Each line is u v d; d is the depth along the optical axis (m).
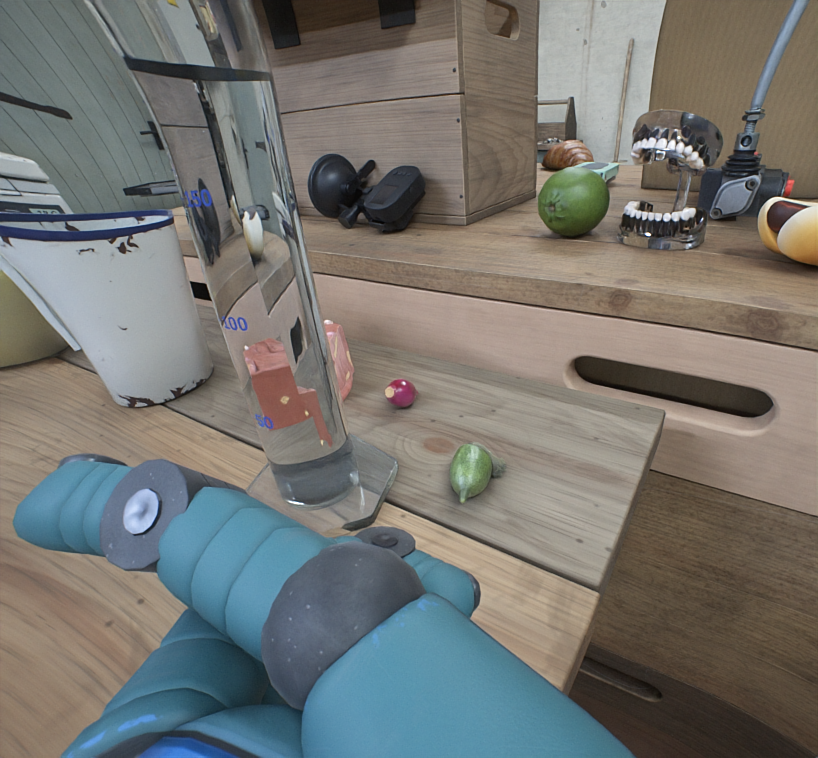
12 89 2.520
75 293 0.276
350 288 0.444
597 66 2.388
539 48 2.480
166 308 0.305
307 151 0.563
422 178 0.479
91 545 0.069
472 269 0.367
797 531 0.333
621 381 0.429
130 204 2.882
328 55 0.483
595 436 0.275
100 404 0.337
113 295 0.282
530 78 0.552
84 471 0.074
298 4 0.474
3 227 0.257
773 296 0.289
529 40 0.527
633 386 0.425
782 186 0.474
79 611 0.189
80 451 0.286
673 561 0.408
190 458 0.276
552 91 2.565
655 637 0.470
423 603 0.055
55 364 0.404
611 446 0.266
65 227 0.318
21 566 0.213
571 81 2.489
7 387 0.367
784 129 0.563
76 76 2.650
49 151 2.589
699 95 0.585
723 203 0.463
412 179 0.467
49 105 2.587
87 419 0.320
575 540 0.210
